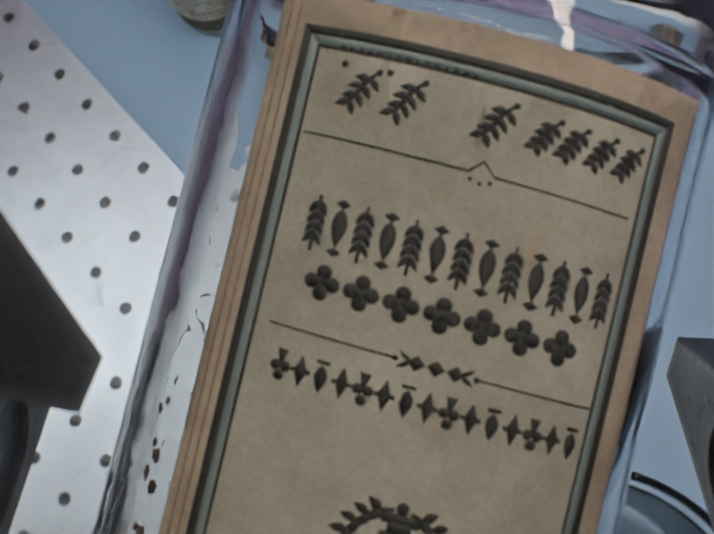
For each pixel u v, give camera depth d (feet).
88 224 1.502
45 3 1.629
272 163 0.246
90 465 1.393
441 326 0.232
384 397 0.232
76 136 1.551
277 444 0.236
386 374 0.232
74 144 1.548
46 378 0.190
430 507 0.231
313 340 0.236
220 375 0.244
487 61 0.233
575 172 0.235
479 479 0.232
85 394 0.199
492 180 0.233
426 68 0.235
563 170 0.234
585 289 0.237
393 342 0.233
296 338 0.237
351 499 0.232
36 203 1.540
